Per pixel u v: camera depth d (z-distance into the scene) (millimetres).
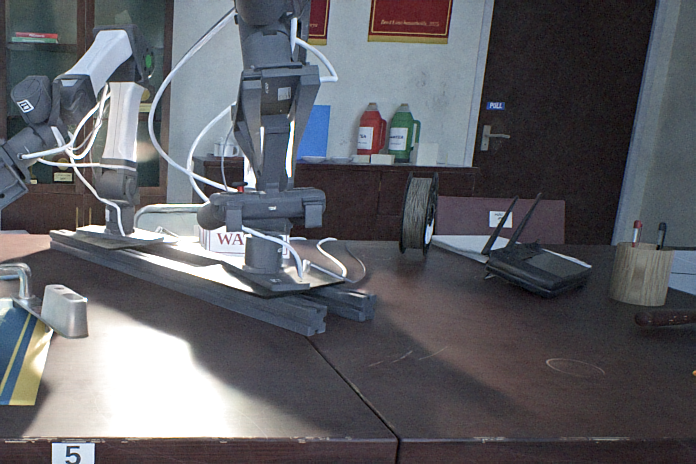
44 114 1088
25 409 668
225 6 3716
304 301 958
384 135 3682
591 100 3940
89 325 946
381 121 3692
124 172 1335
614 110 3960
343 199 3509
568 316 1062
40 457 612
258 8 682
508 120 3941
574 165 4022
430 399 721
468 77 3871
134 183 1364
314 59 3804
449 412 689
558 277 1161
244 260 1086
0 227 3530
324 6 3731
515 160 3996
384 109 3887
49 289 884
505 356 865
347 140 3916
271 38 715
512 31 3828
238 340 899
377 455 630
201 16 3721
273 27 720
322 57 777
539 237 2083
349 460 630
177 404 690
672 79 3888
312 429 642
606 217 4105
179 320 982
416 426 654
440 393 738
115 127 1345
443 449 632
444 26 3789
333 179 3483
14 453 610
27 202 3507
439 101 3893
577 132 3978
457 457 635
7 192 1089
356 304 997
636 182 4063
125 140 1341
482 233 2092
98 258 1343
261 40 717
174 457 619
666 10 3831
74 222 3543
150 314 1009
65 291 875
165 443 616
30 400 687
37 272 1263
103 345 864
